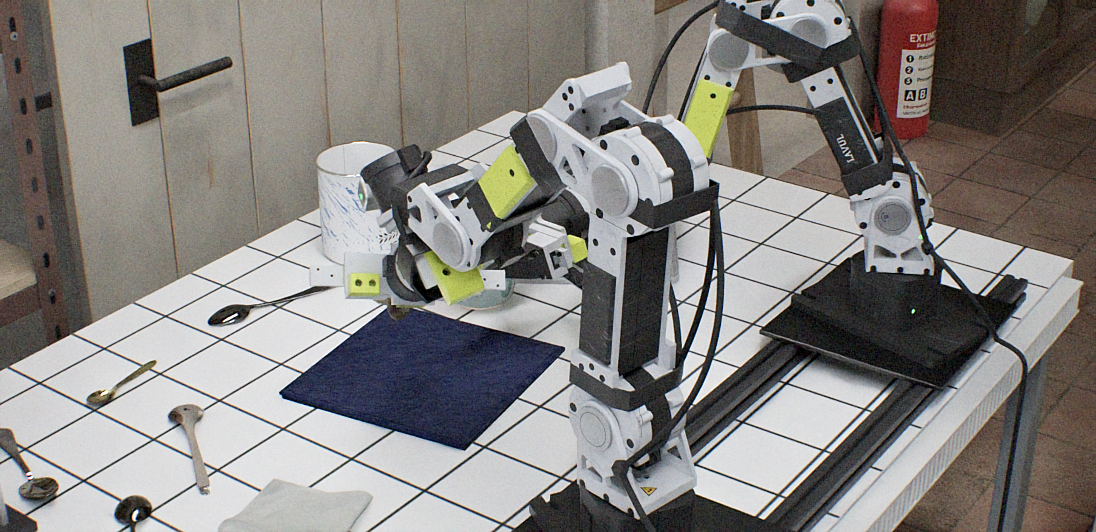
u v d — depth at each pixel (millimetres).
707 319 1939
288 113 2310
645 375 1389
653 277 1348
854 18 4540
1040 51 4694
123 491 1614
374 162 1533
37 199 1951
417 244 1506
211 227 2255
